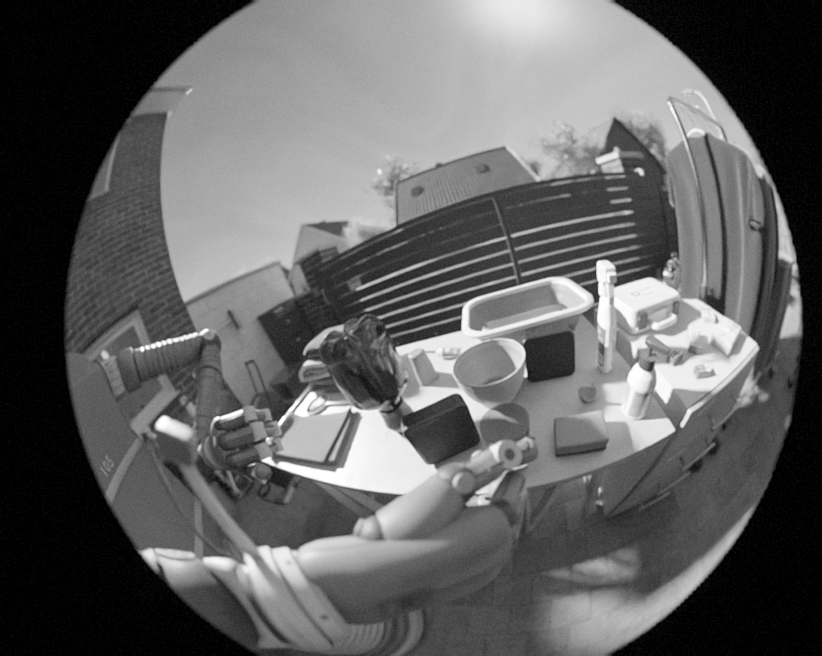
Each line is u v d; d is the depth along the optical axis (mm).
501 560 94
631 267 1648
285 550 65
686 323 309
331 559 66
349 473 404
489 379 527
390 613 50
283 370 2311
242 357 1900
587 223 1588
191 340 396
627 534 335
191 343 393
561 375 438
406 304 2279
